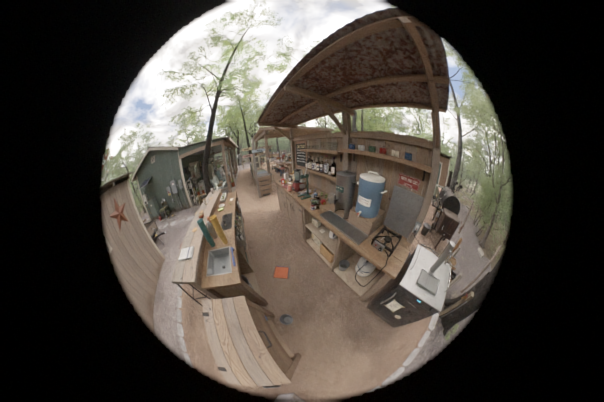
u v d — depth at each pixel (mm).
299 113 1858
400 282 491
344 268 1397
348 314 814
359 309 844
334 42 188
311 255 1940
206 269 623
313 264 1748
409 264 630
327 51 281
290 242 2266
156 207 1868
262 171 4926
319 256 1907
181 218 2616
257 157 5972
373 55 209
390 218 1121
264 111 1673
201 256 707
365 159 1333
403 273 618
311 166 2265
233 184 5877
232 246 994
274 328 588
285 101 1296
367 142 1221
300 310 958
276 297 1139
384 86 511
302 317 850
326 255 1689
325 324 724
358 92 800
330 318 806
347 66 424
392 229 1103
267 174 4295
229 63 1455
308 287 1329
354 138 1377
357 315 761
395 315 389
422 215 697
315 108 1559
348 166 1548
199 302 562
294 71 584
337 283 1348
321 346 396
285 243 2238
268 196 4426
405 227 929
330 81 717
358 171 1491
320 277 1491
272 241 2280
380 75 395
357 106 1150
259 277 1443
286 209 2764
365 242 1027
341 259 1530
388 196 1157
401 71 221
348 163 1529
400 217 990
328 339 491
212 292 528
